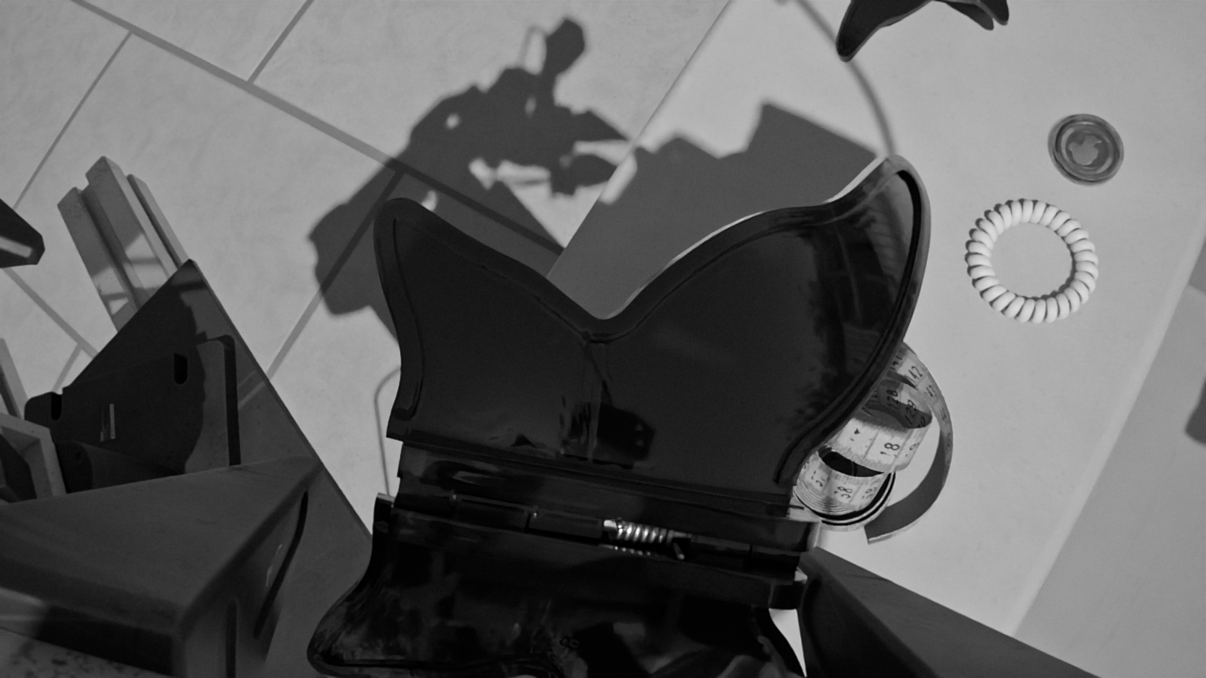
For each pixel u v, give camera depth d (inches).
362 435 39.82
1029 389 14.04
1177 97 14.56
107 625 2.53
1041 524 13.45
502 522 3.87
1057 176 14.80
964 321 14.60
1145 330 13.76
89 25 53.11
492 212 41.24
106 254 17.61
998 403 14.12
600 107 41.24
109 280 17.37
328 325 41.76
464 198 41.82
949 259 14.93
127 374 15.86
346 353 41.12
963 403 14.26
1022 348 14.24
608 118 40.98
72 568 2.71
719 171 16.39
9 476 10.53
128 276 17.60
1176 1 15.01
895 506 14.12
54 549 2.82
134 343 16.45
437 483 3.79
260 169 45.45
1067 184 14.72
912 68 16.00
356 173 43.76
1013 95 15.38
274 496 4.07
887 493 14.21
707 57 17.09
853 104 16.10
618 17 42.35
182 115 48.12
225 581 3.05
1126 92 14.84
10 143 52.23
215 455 14.89
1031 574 13.31
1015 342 14.29
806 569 4.94
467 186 41.87
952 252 14.95
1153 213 14.19
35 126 51.88
